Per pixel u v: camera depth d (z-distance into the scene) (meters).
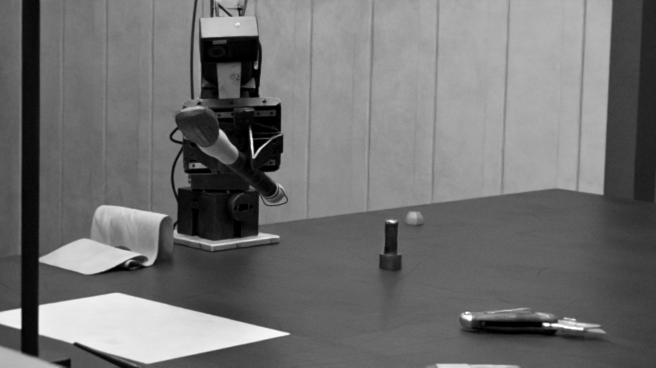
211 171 2.056
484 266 2.408
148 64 4.548
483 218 2.826
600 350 1.927
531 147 3.641
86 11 4.752
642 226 2.786
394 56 3.913
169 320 2.021
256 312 2.077
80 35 4.780
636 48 3.395
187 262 2.382
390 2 3.910
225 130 2.037
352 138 4.012
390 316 2.074
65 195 4.886
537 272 2.374
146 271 2.312
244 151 2.051
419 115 3.853
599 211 2.931
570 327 1.979
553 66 3.583
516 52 3.653
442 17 3.798
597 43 3.497
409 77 3.883
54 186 4.901
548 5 3.582
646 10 3.390
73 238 4.872
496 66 3.680
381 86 3.949
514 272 2.370
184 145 2.024
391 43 3.917
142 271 2.311
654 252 2.552
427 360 1.861
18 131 5.013
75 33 4.796
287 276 2.302
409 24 3.872
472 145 3.761
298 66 4.129
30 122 1.746
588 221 2.822
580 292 2.245
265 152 2.015
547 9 3.584
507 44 3.664
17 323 1.986
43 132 4.943
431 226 2.734
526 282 2.302
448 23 3.787
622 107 3.430
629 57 3.409
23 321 1.774
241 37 2.004
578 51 3.518
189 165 2.055
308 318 2.052
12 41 5.003
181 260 2.396
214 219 2.489
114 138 4.700
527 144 3.649
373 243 2.568
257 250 2.487
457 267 2.396
